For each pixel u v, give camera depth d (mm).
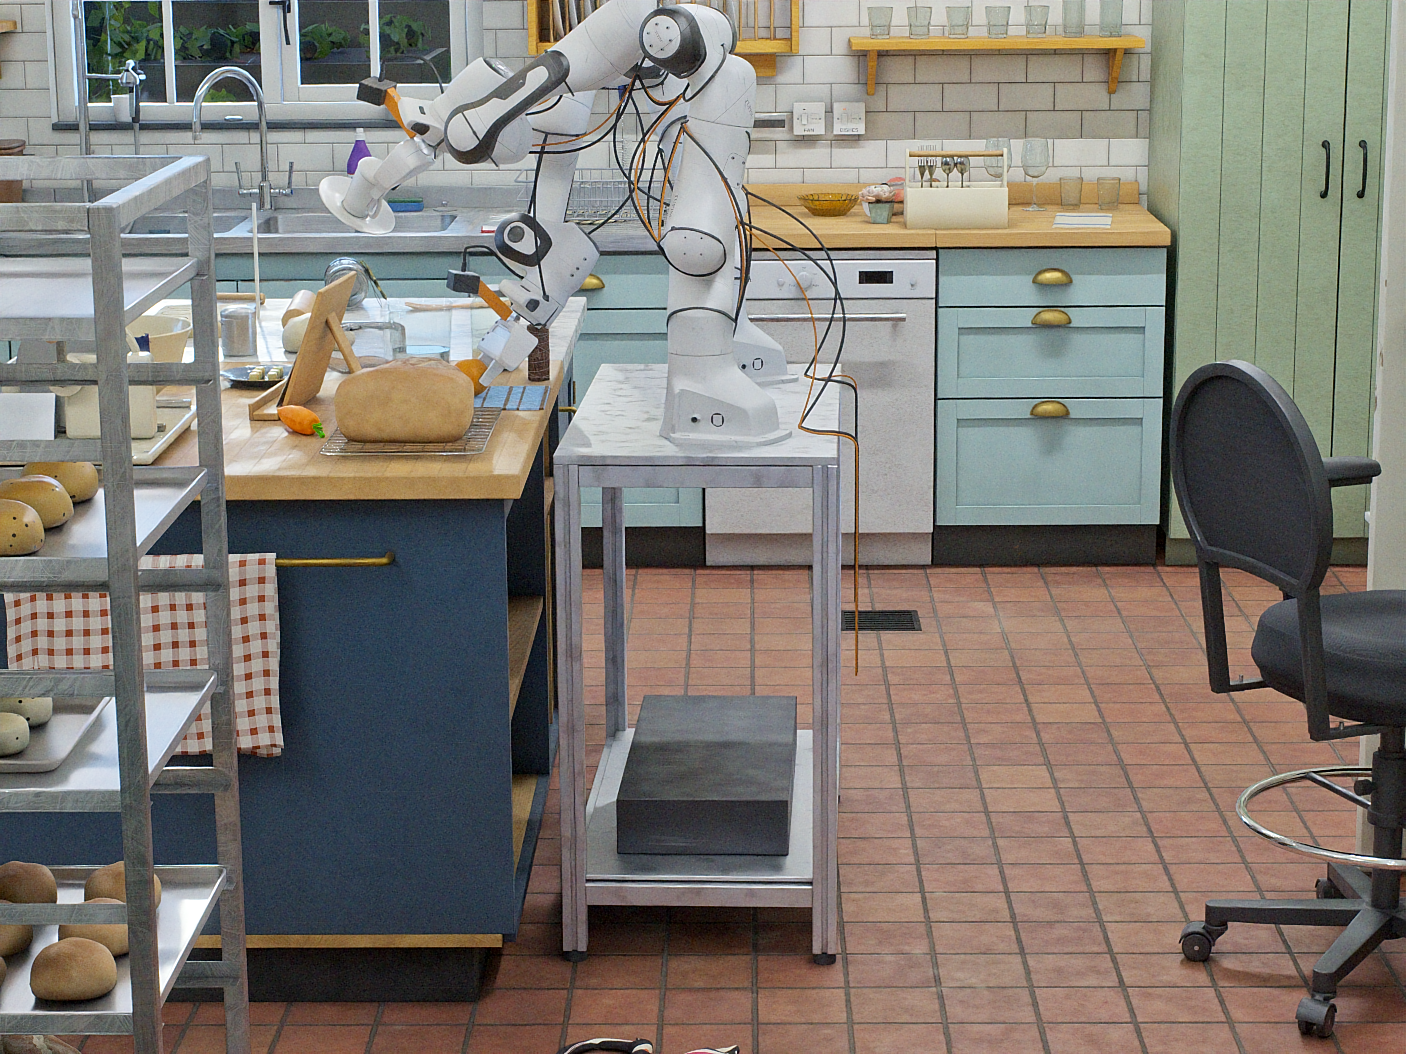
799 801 5260
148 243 7429
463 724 4584
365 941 4666
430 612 4544
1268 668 4679
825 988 4774
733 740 5288
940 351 7489
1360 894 4856
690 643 6919
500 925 4657
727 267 4836
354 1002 4731
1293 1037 4559
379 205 5042
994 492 7577
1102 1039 4557
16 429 4589
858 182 7990
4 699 3105
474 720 4582
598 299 7471
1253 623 7062
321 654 4561
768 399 4827
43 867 3253
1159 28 7733
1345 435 7519
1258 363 7480
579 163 7988
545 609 5417
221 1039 4584
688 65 4690
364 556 4526
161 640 4498
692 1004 4711
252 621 4497
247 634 4497
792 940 4990
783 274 7429
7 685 2835
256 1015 4680
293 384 4877
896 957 4908
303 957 4716
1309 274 7428
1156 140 7800
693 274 4811
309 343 4881
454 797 4610
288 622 4551
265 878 4645
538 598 5388
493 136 4825
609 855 4978
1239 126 7347
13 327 2756
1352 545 7644
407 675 4567
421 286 7470
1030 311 7464
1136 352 7491
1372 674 4490
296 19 8011
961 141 7961
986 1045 4537
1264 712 6316
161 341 4944
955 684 6553
